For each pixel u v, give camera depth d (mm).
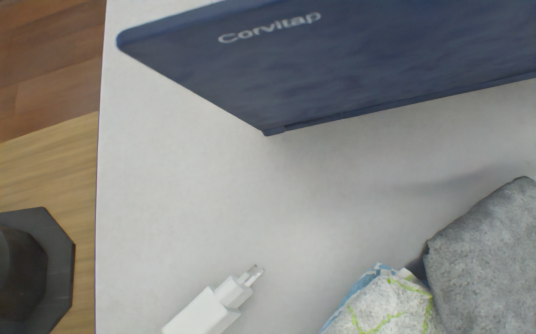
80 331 591
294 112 350
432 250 277
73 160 694
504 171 357
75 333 591
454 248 271
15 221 670
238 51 199
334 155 397
